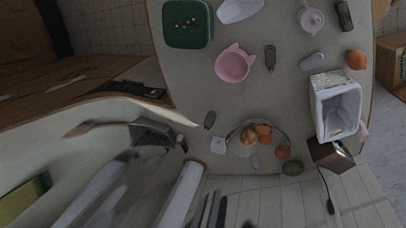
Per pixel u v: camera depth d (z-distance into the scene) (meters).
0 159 0.463
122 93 0.509
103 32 1.265
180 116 0.523
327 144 0.495
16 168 0.469
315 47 0.559
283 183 0.515
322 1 0.553
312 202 0.438
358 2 0.567
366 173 0.494
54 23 1.165
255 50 0.539
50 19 1.155
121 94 0.499
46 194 0.484
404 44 1.198
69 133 0.468
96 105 0.476
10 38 1.026
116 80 0.643
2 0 1.027
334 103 0.557
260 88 0.548
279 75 0.552
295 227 0.405
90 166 0.491
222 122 0.542
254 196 0.469
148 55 1.225
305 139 0.581
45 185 0.478
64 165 0.481
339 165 0.449
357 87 0.430
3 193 0.472
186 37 0.451
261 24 0.537
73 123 0.472
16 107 0.572
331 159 0.439
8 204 0.454
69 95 0.553
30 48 1.060
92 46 1.248
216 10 0.520
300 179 0.531
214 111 0.536
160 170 0.523
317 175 0.542
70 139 0.476
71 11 1.203
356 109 0.445
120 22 1.302
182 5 0.445
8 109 0.575
